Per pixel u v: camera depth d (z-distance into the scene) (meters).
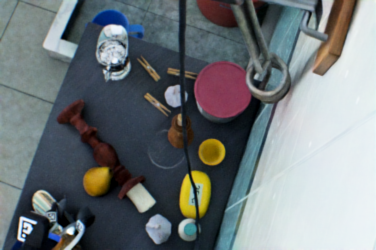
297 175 0.484
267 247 0.511
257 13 1.893
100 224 1.171
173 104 1.232
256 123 1.175
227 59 1.835
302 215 0.408
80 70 1.226
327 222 0.331
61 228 1.144
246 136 1.287
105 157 1.145
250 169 0.952
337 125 0.394
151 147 1.231
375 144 0.289
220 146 1.234
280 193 0.543
